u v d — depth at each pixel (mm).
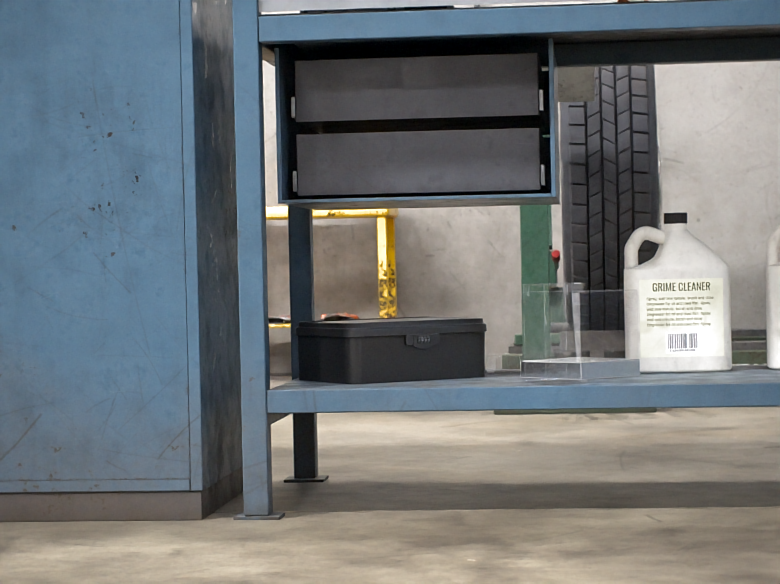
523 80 3458
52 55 3388
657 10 3291
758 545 2953
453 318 3681
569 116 5972
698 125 7502
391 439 4843
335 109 3491
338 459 4379
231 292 3684
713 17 3282
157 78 3371
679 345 3611
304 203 3483
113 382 3389
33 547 3098
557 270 7564
